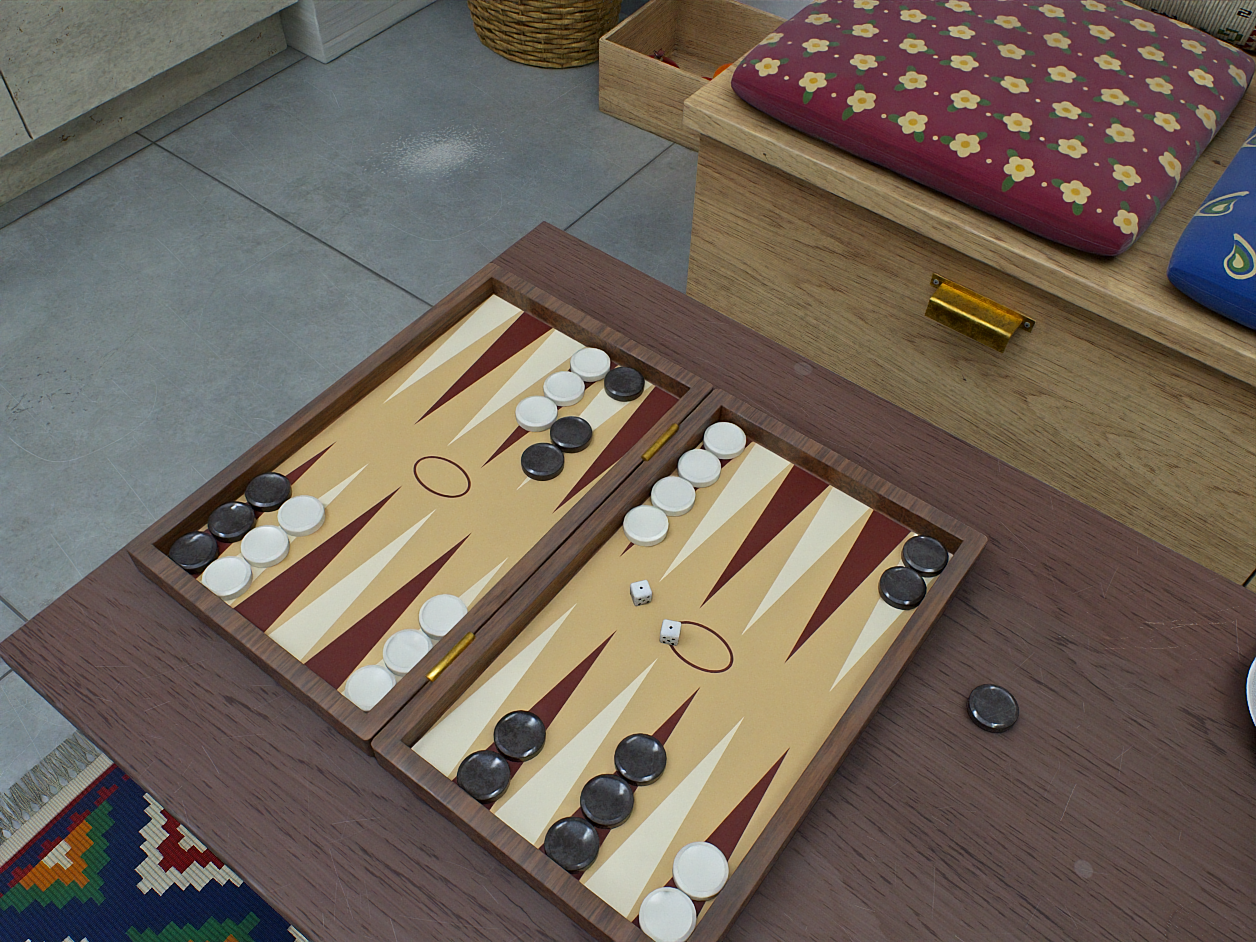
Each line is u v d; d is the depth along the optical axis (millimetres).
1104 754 621
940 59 1087
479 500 709
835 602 669
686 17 1773
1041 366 1111
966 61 1083
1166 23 1163
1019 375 1135
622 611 661
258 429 1301
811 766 586
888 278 1161
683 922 544
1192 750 624
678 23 1789
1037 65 1087
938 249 1098
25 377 1341
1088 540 713
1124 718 635
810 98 1078
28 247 1487
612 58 1636
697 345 812
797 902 565
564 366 785
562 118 1708
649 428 751
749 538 697
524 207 1571
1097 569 699
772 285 1273
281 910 556
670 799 589
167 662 639
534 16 1706
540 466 720
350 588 665
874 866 578
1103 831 593
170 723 616
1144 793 607
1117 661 658
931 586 678
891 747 620
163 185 1578
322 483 714
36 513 1217
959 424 1230
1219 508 1086
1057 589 689
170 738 610
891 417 774
